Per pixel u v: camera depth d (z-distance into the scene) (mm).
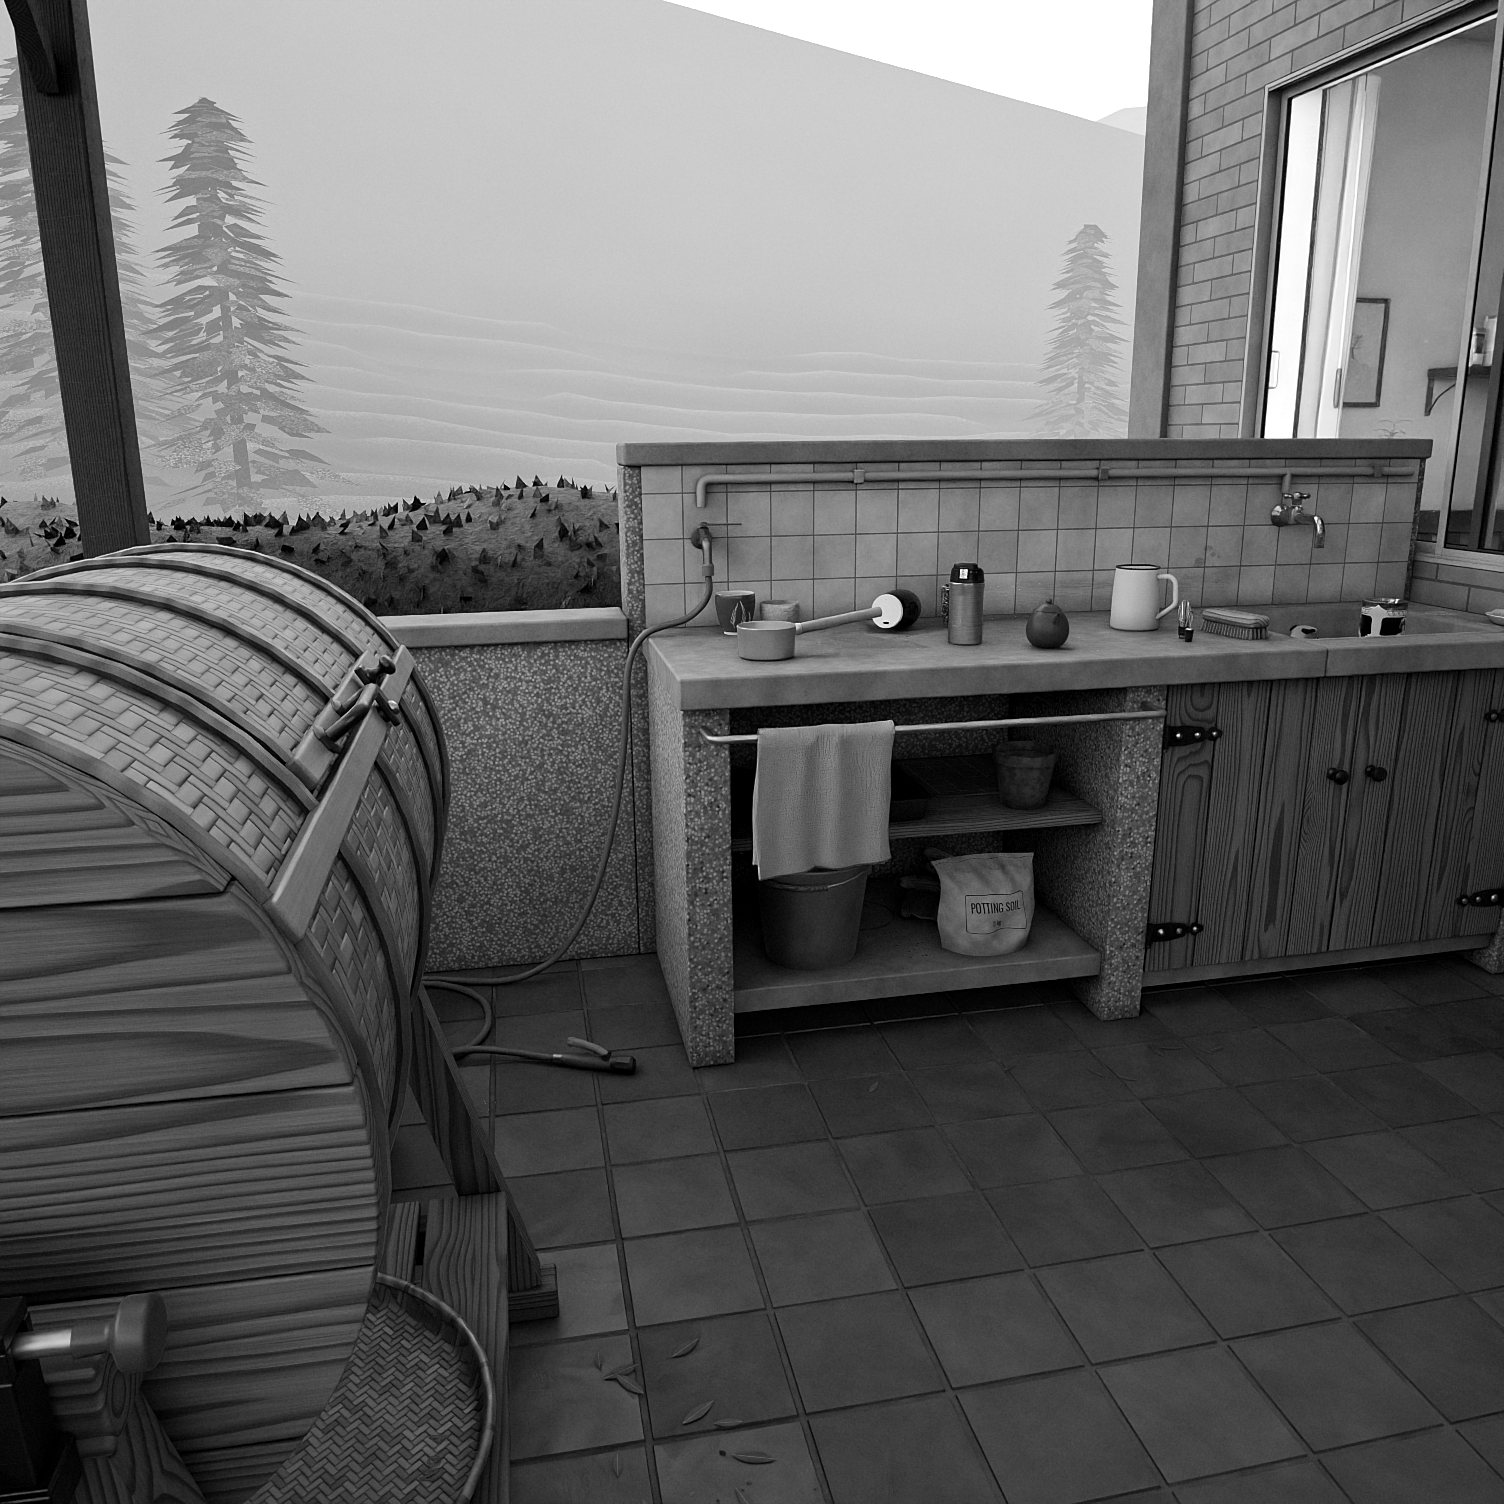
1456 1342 1589
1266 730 2415
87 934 554
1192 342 3937
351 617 1282
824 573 2708
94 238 2275
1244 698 2382
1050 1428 1468
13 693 620
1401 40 2976
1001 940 2494
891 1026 2503
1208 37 3716
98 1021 565
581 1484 1396
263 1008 580
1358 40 3065
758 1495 1379
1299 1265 1754
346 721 835
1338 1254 1773
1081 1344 1607
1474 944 2683
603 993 2668
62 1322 557
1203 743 2389
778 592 2699
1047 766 2423
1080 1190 1944
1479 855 2601
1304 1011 2537
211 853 585
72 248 2272
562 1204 1926
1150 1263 1765
